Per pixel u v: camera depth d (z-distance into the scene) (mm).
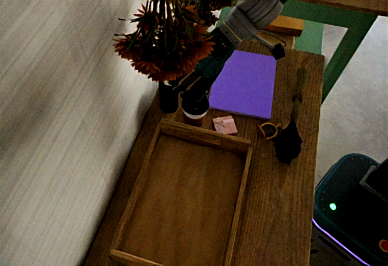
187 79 710
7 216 385
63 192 517
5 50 314
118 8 547
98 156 627
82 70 477
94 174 630
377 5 1019
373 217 1327
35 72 369
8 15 307
